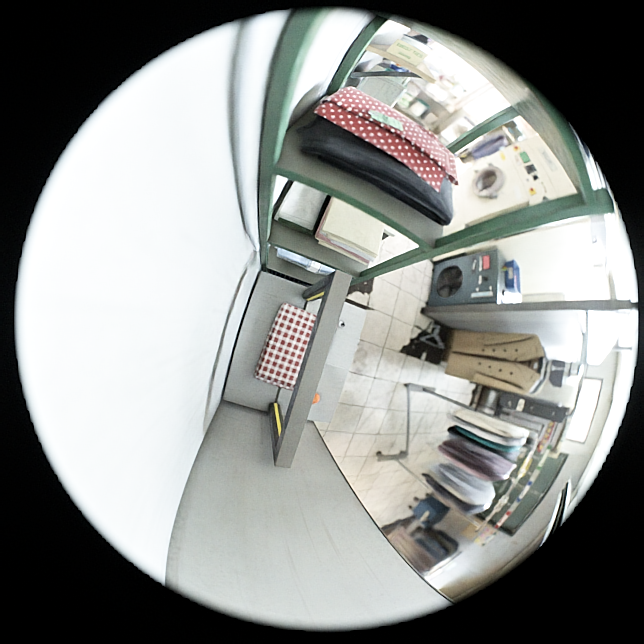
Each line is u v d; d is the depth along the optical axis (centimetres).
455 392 239.1
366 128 20.7
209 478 31.9
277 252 84.4
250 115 11.2
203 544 11.8
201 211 14.9
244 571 9.2
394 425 202.8
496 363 124.9
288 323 82.4
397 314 200.0
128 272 7.9
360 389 187.3
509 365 111.9
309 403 47.7
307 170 23.8
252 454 50.5
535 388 101.7
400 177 23.8
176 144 6.1
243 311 79.7
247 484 36.1
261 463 47.7
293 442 46.3
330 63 12.1
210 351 39.6
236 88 5.6
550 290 122.8
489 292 130.4
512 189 99.7
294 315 83.4
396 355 200.2
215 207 17.6
